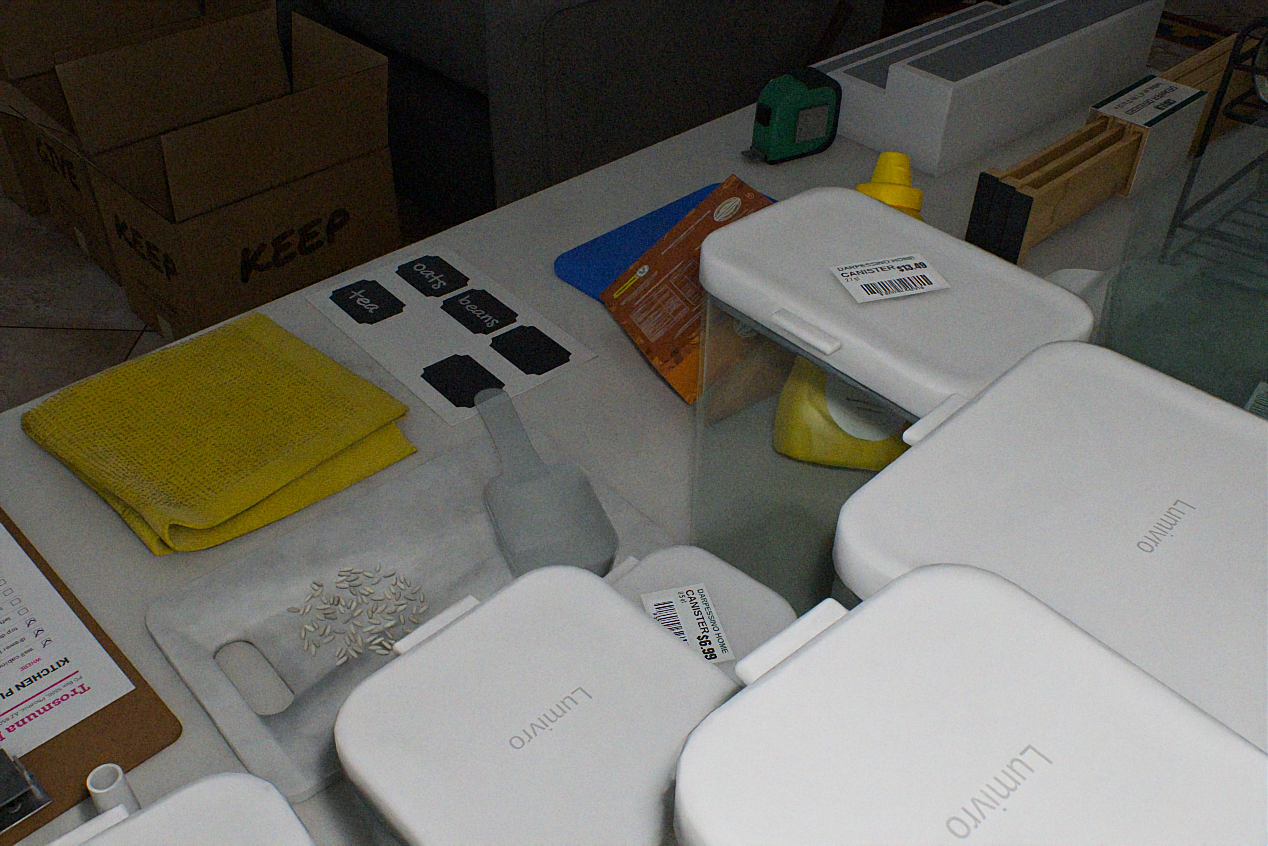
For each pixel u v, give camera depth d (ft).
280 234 6.410
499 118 6.368
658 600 1.695
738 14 6.720
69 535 2.215
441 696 1.202
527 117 6.176
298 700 1.895
